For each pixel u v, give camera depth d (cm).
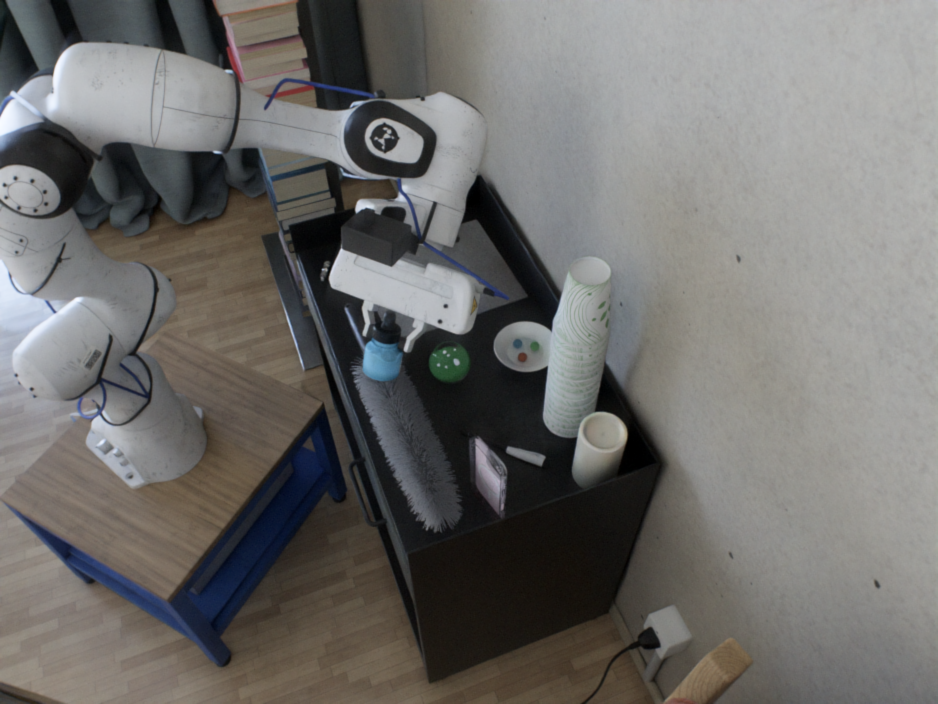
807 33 64.4
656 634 127.4
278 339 208.1
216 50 210.2
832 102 64.1
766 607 99.6
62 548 154.6
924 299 61.1
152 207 240.9
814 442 79.9
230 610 149.6
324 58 217.9
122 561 131.4
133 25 198.5
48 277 103.2
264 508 160.5
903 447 68.0
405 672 155.0
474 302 100.6
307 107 103.6
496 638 146.5
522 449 124.0
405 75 193.7
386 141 93.9
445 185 98.0
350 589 165.6
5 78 199.8
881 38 57.7
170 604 128.8
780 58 68.3
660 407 111.8
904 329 63.9
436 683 153.6
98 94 86.4
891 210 61.6
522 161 134.9
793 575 91.2
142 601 151.0
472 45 141.5
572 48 104.9
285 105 102.1
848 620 83.4
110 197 226.0
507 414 128.1
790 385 80.9
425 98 97.5
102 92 86.3
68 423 193.0
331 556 170.2
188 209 234.0
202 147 92.8
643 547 134.5
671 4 81.0
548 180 126.4
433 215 98.1
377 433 120.7
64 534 134.7
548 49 112.0
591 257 102.9
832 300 71.1
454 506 109.9
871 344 68.0
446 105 96.5
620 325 116.5
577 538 123.8
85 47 87.1
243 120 96.2
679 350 101.4
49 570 169.6
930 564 69.1
